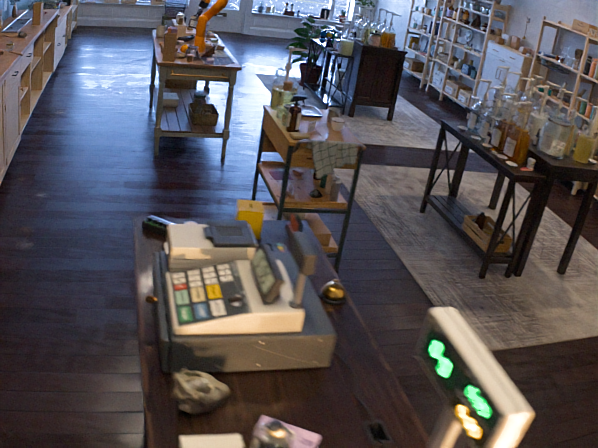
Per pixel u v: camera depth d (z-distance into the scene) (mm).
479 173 5874
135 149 5076
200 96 5850
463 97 8002
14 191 4057
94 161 4728
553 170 3583
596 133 5453
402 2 10327
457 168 4610
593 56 5763
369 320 3317
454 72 8724
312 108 3864
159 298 1469
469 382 820
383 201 4832
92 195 4182
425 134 6794
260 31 11245
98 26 10359
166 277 1540
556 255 4430
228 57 5015
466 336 876
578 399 2864
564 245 4628
